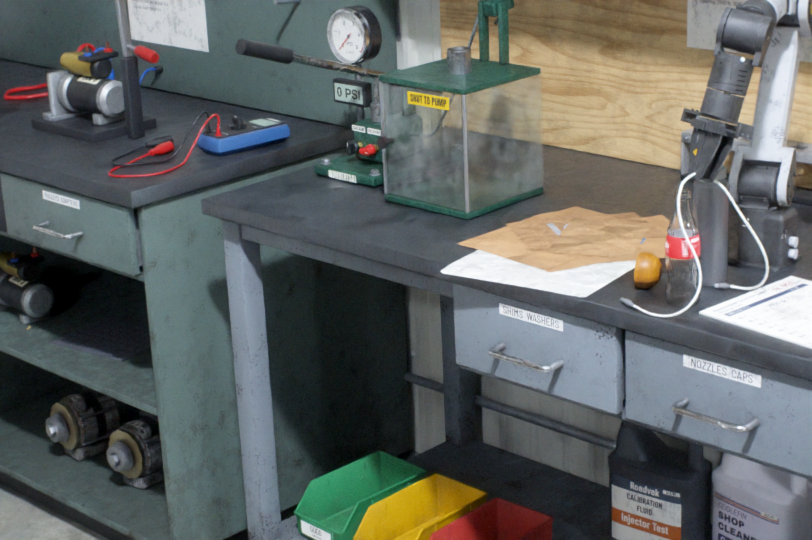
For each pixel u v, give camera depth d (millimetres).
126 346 3665
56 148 3477
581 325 2476
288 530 3315
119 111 3559
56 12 4197
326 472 3690
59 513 3823
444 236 2771
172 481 3359
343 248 2803
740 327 2309
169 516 3389
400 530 3256
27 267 3819
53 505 3833
